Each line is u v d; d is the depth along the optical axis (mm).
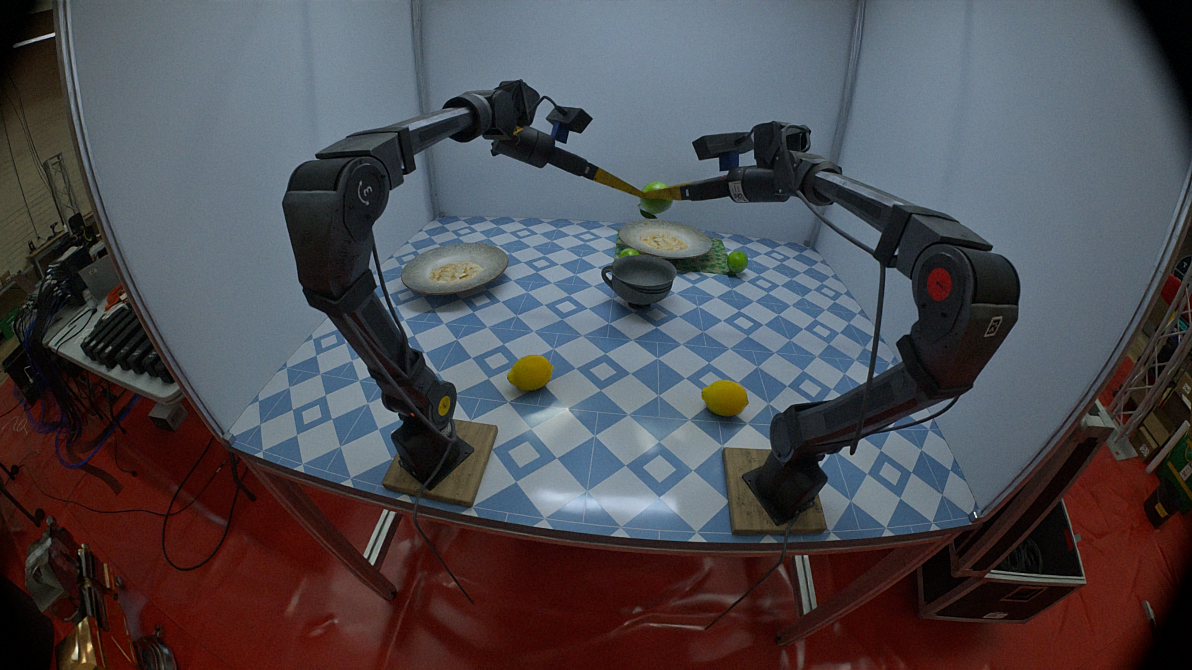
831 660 916
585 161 563
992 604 698
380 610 1059
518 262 1102
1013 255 439
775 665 937
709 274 1076
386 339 382
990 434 473
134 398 1626
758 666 943
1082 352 292
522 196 1336
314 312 827
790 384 729
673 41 974
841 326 895
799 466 456
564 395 701
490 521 511
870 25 772
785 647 981
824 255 1207
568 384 723
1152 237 155
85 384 1618
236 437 567
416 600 1108
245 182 562
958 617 790
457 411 662
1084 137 242
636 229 1190
